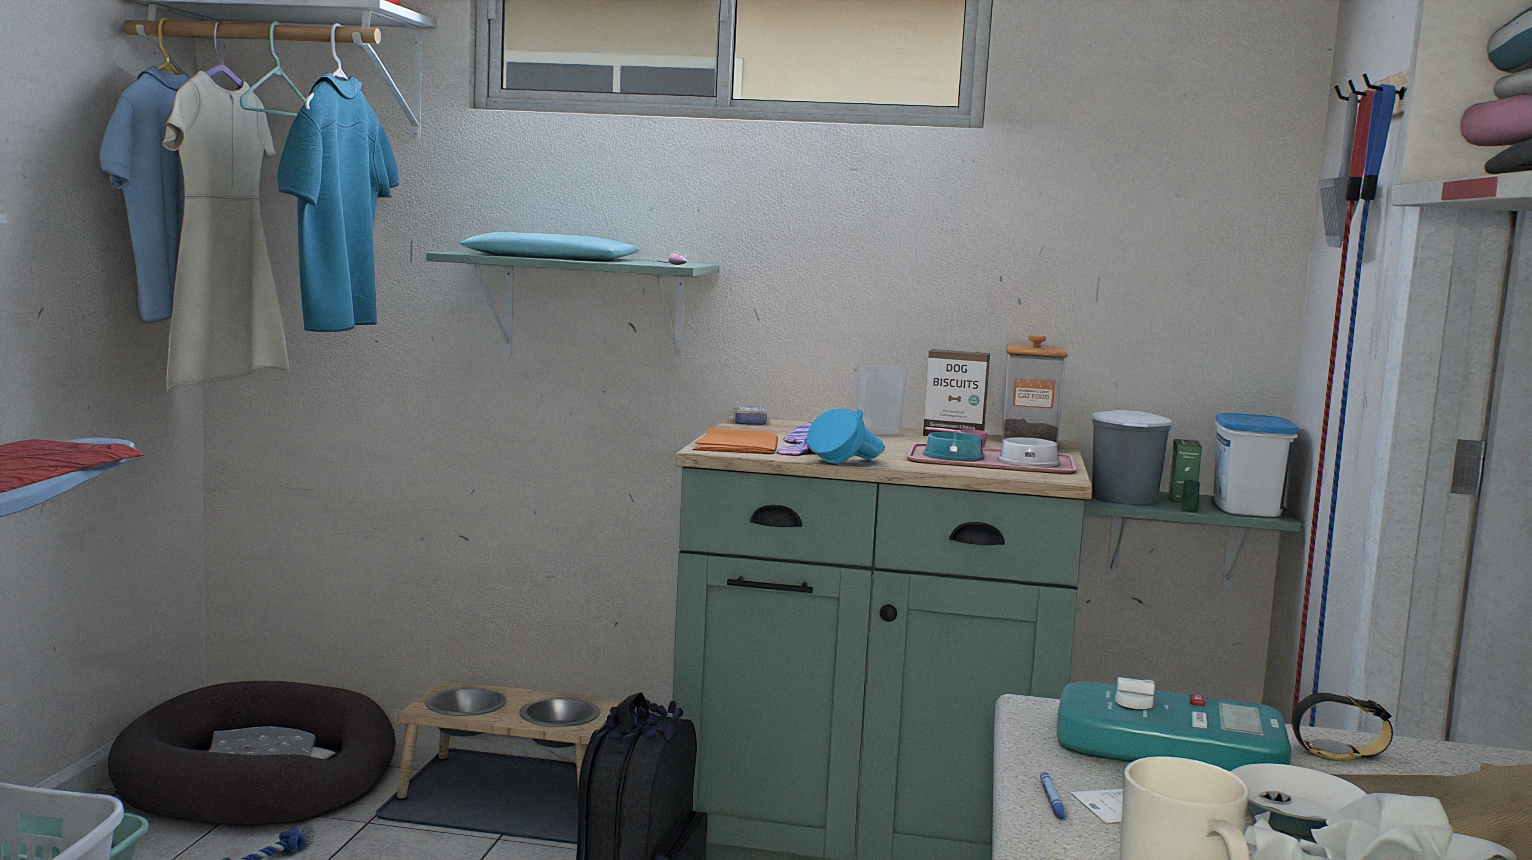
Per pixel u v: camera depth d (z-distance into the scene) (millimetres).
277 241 3390
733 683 2778
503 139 3254
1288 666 2893
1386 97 2293
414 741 3165
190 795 2961
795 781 2784
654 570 3336
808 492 2688
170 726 3227
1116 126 3008
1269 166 2965
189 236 2957
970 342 3128
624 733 2564
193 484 3477
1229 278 3011
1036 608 2641
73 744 3094
